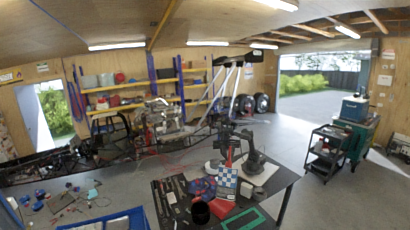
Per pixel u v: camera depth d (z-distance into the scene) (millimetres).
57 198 2077
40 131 3159
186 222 837
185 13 1849
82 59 3445
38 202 1892
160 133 2590
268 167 1295
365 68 8575
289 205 1825
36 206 1808
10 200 627
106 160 2665
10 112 2959
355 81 10645
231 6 1684
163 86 4522
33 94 3041
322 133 1955
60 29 1623
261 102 6108
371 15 1395
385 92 2501
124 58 3866
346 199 1703
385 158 2298
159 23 2084
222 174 730
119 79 3535
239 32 2992
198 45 4341
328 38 3497
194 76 4822
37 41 1775
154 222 1770
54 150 2490
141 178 2642
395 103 2330
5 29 1068
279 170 1258
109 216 967
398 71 2145
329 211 1603
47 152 2350
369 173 2047
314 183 2123
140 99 3899
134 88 4202
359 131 1920
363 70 8740
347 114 2109
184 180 1250
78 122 3451
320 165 2329
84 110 3361
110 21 1768
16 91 2433
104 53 3626
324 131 2035
